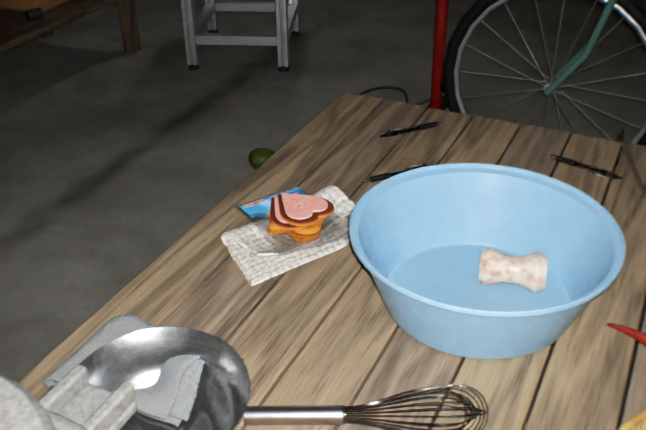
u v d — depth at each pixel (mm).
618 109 2751
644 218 1326
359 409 942
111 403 754
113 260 2019
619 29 3435
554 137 1579
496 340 994
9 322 1817
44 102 2845
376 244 1161
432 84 2697
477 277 1182
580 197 1160
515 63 3117
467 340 1003
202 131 2636
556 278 1177
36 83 2992
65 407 781
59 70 3099
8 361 1707
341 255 1244
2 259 2027
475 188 1236
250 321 1111
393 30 3451
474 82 2962
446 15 2566
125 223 2165
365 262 1017
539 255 1125
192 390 952
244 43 3013
